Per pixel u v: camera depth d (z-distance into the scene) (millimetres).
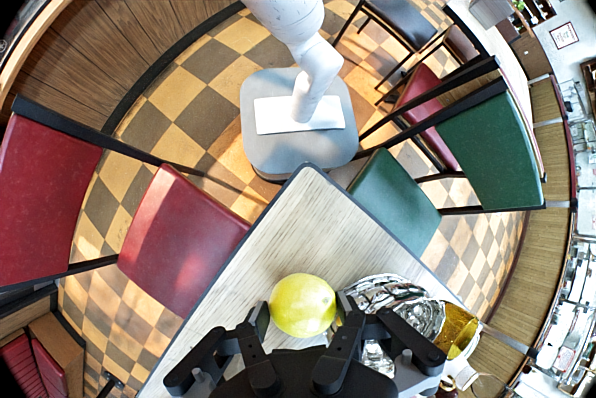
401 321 81
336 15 991
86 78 350
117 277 714
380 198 518
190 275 413
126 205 745
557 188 1203
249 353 67
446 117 317
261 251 177
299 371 60
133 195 756
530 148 192
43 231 115
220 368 74
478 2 257
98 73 396
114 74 486
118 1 226
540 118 1761
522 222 1653
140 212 383
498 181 307
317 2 140
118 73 505
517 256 1547
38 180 93
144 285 379
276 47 908
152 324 756
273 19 146
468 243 1251
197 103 828
